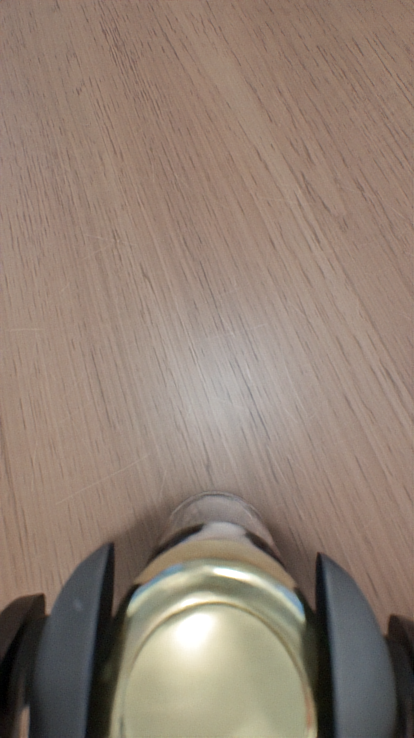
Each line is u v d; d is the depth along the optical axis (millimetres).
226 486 110
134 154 153
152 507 108
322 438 113
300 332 125
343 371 120
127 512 108
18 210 145
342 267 133
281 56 169
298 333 125
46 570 104
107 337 127
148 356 124
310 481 109
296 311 127
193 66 169
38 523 108
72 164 152
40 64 172
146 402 119
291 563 103
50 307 131
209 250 137
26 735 92
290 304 128
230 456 112
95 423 117
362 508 107
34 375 123
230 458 112
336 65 166
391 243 135
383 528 105
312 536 105
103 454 114
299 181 146
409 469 110
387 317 126
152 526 107
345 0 181
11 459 114
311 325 126
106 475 112
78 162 152
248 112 158
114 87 166
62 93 166
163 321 128
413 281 130
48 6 186
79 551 105
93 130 158
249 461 112
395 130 153
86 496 110
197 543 58
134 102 163
